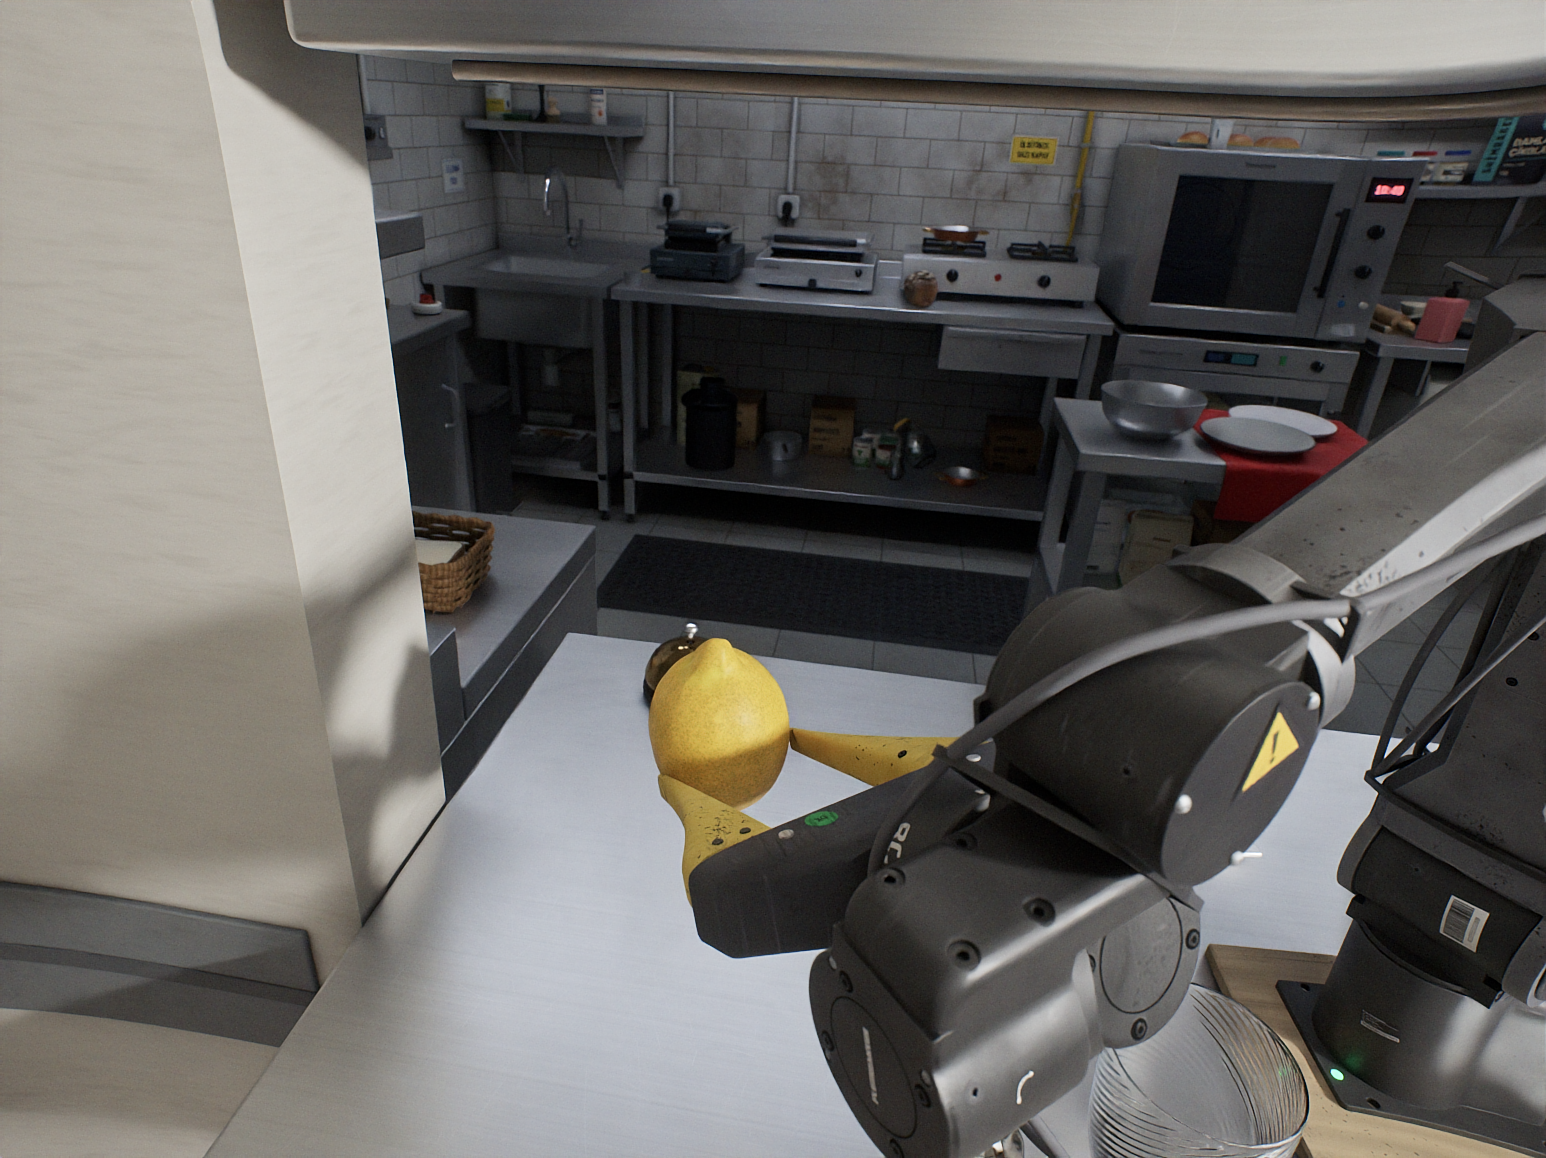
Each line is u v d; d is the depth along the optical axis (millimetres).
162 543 505
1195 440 1905
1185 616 233
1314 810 745
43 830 621
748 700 451
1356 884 502
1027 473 3712
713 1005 558
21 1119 763
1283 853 699
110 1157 772
